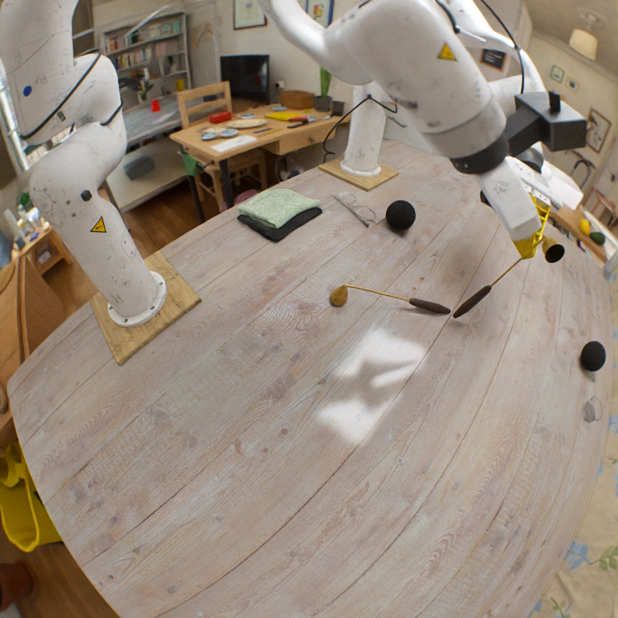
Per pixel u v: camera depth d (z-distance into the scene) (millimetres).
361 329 445
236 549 242
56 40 72
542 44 1601
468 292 511
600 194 1578
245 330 431
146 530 234
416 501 291
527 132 155
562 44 1306
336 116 1530
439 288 511
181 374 377
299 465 318
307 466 317
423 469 317
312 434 343
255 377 386
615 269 567
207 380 376
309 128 1369
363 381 393
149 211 2017
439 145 177
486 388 390
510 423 353
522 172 318
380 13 90
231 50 1757
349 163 728
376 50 115
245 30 1500
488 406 371
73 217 230
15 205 1620
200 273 496
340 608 196
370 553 249
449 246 591
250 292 476
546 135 143
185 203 2083
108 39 1250
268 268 512
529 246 242
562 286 556
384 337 439
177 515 258
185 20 1705
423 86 130
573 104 1955
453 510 279
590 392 376
